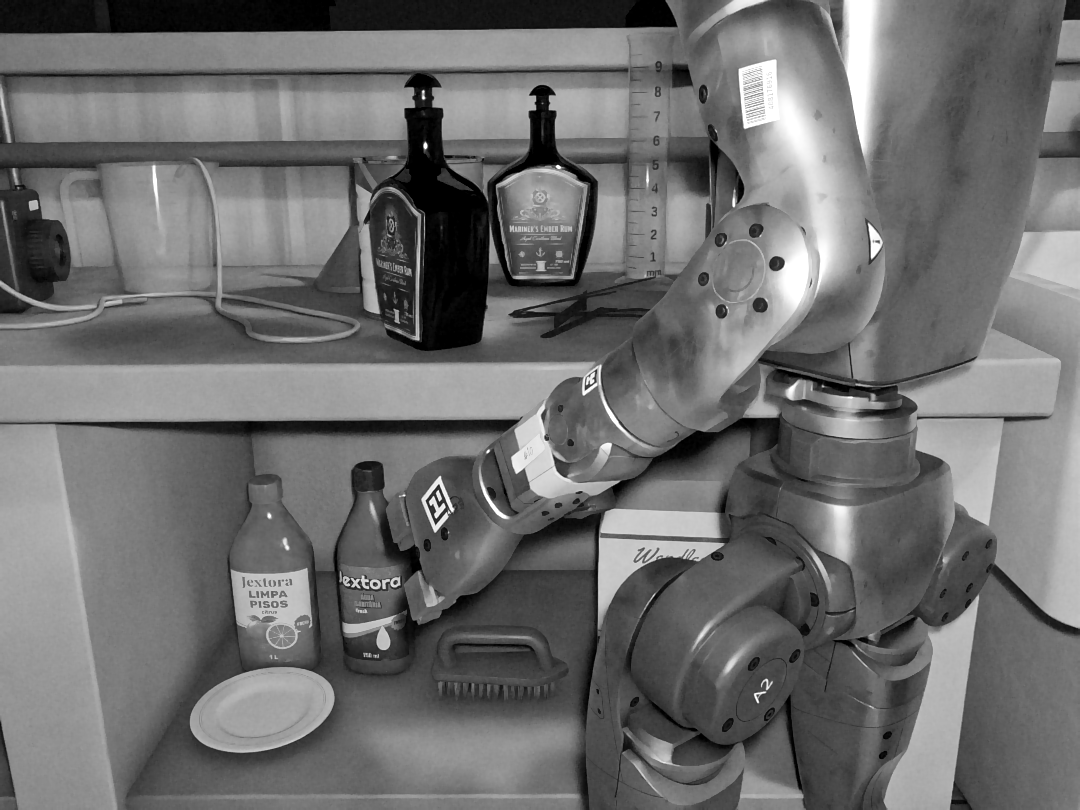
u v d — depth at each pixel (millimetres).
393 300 820
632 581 616
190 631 1134
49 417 778
